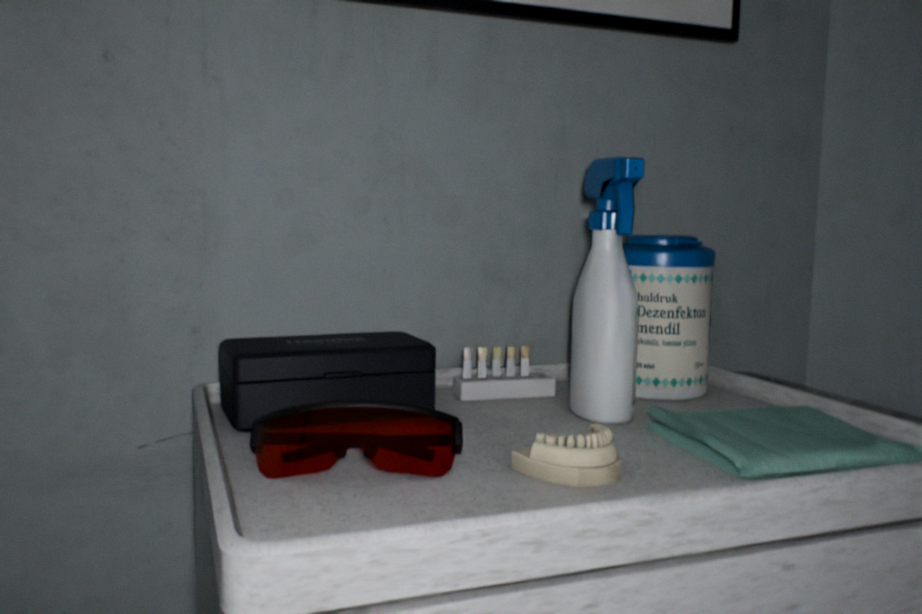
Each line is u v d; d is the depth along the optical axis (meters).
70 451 0.775
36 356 0.755
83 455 0.779
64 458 0.773
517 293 0.923
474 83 0.876
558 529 0.447
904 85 1.025
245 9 0.785
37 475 0.767
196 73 0.776
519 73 0.893
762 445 0.607
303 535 0.453
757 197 1.026
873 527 0.546
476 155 0.886
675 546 0.477
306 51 0.810
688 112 0.976
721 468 0.587
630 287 0.706
